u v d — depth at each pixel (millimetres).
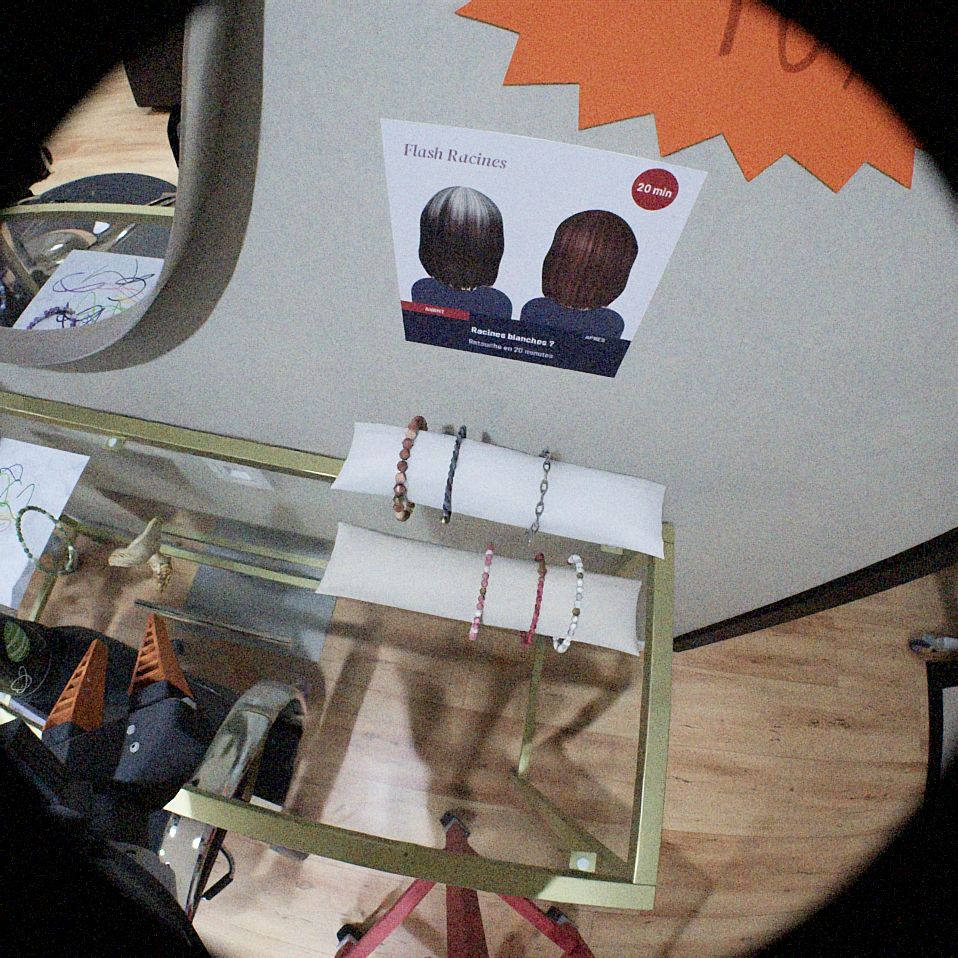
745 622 787
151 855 212
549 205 229
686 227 225
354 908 903
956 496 371
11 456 456
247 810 342
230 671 1100
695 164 197
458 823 923
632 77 171
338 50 178
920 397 285
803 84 155
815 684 1176
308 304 323
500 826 999
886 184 179
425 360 354
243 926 858
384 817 991
